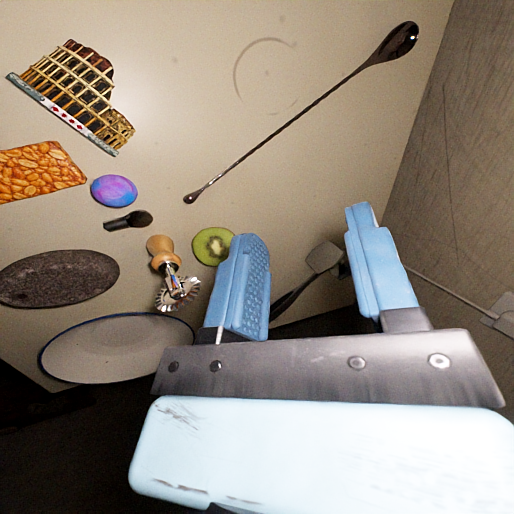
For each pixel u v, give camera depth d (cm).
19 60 18.1
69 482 90.8
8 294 24.3
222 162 27.5
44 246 26.6
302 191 33.5
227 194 30.1
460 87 34.9
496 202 35.6
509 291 37.4
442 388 5.7
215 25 20.5
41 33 17.7
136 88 21.2
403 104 30.7
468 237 40.3
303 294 48.4
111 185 22.3
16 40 17.5
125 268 31.5
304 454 6.0
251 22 21.2
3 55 17.7
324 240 41.0
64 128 21.2
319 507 5.3
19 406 96.7
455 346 6.1
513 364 40.5
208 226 31.9
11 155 20.1
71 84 18.9
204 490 6.4
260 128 26.7
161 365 9.7
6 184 21.1
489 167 35.0
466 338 6.1
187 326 35.7
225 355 8.8
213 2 19.6
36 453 98.9
